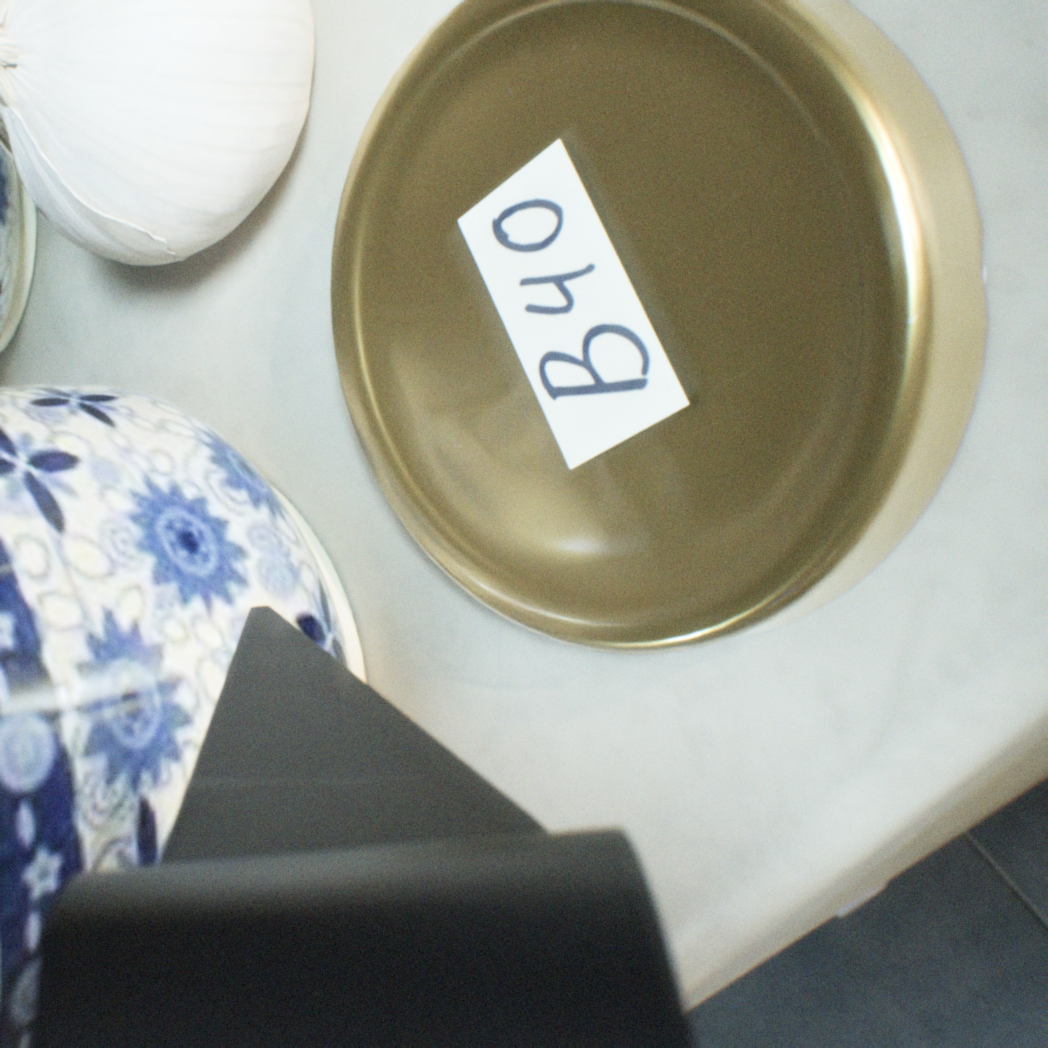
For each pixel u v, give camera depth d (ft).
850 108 0.430
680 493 0.495
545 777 0.605
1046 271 0.429
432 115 0.572
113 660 0.541
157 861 0.541
